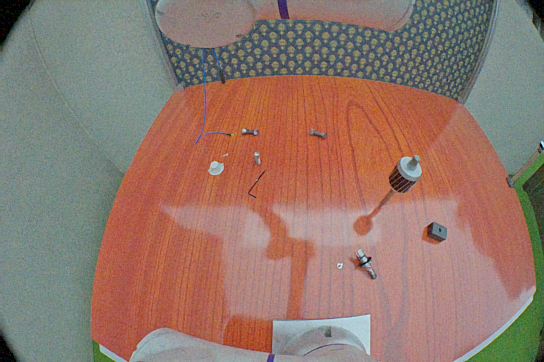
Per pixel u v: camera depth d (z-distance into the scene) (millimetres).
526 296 217
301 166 604
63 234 899
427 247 439
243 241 491
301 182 574
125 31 591
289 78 908
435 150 623
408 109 761
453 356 245
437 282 383
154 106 1108
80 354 589
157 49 688
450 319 315
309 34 714
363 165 595
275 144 658
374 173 578
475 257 391
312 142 655
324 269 443
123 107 1064
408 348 304
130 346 319
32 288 404
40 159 657
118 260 460
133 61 780
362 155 617
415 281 397
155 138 736
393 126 693
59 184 888
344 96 805
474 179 541
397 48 697
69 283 843
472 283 351
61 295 703
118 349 304
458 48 554
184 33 136
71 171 1025
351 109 751
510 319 213
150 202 566
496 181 525
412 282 397
